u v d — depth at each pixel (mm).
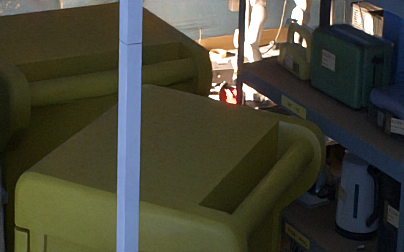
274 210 3967
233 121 3860
